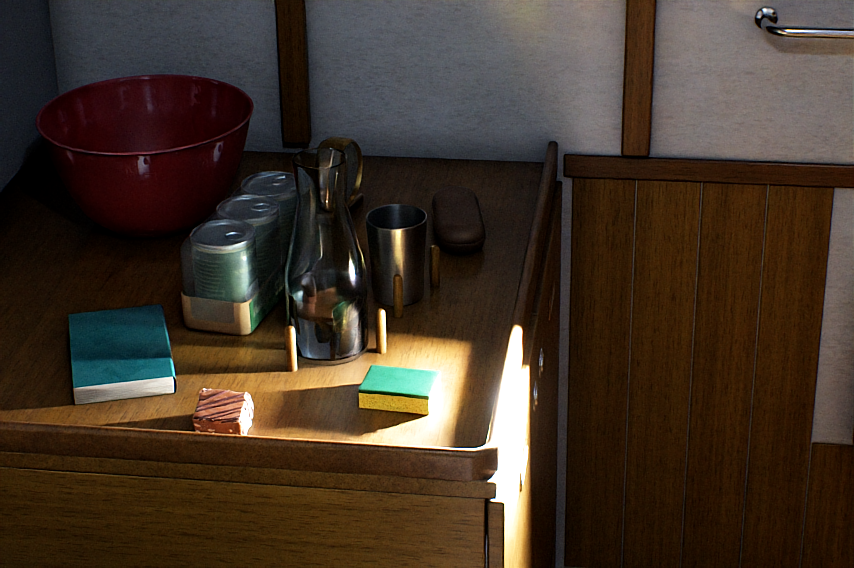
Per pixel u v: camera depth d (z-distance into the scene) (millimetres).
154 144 2464
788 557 2760
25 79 2464
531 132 2518
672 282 2584
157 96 2455
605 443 2720
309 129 2550
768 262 2547
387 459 1796
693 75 2446
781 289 2563
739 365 2627
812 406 2638
